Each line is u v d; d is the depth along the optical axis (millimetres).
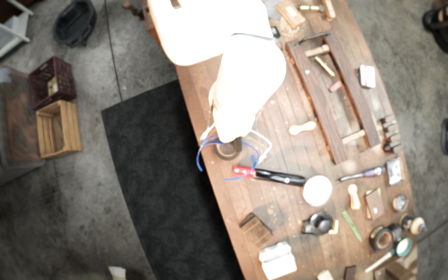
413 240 847
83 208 1823
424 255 1654
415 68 1735
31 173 1866
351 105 890
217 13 283
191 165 1792
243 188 897
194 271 1756
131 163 1813
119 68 1854
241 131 439
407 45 1747
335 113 892
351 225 863
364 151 880
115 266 1790
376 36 1765
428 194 1683
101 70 1863
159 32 294
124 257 1789
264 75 279
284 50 911
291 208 885
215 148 856
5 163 1262
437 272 1627
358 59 895
